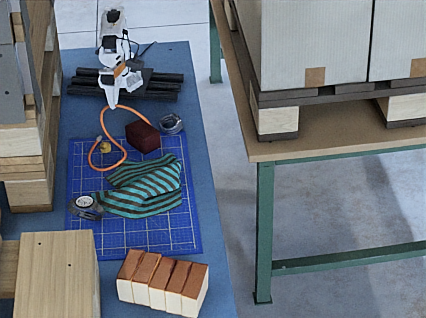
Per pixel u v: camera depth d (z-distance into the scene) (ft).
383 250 7.237
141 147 6.552
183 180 6.259
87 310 4.475
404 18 6.128
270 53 6.152
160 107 7.186
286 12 6.007
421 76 6.389
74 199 5.874
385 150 6.586
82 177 6.315
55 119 6.929
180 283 4.984
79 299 4.555
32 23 5.797
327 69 6.273
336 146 6.401
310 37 6.126
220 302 5.108
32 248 4.950
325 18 6.065
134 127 6.626
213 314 5.013
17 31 5.318
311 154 6.393
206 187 6.187
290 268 7.113
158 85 7.389
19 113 5.503
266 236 6.890
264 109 6.351
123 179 6.184
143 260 5.169
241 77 7.331
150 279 5.042
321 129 6.616
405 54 6.279
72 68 7.813
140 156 6.546
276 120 6.406
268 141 6.501
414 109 6.506
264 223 6.815
